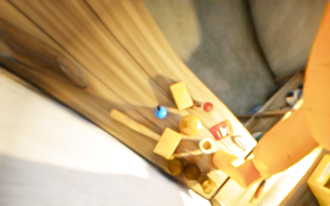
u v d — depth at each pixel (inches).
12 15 12.38
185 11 32.81
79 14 13.07
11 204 4.43
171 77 17.49
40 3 12.50
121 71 15.02
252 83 49.85
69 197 5.78
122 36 14.13
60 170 6.70
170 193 18.98
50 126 9.57
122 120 16.81
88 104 15.14
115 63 14.62
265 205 37.29
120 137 18.52
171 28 32.82
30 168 5.84
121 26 13.92
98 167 9.65
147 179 16.61
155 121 20.06
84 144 10.64
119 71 14.96
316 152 33.50
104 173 9.77
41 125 9.02
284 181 36.72
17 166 5.62
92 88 14.73
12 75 13.13
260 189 35.62
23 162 5.91
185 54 36.09
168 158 24.20
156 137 20.38
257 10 36.93
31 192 5.02
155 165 24.80
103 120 16.37
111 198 8.42
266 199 38.06
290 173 36.56
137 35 14.45
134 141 19.97
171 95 18.97
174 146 21.68
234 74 45.25
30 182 5.32
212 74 42.39
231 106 52.20
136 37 14.47
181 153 24.84
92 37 13.60
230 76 45.17
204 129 24.49
